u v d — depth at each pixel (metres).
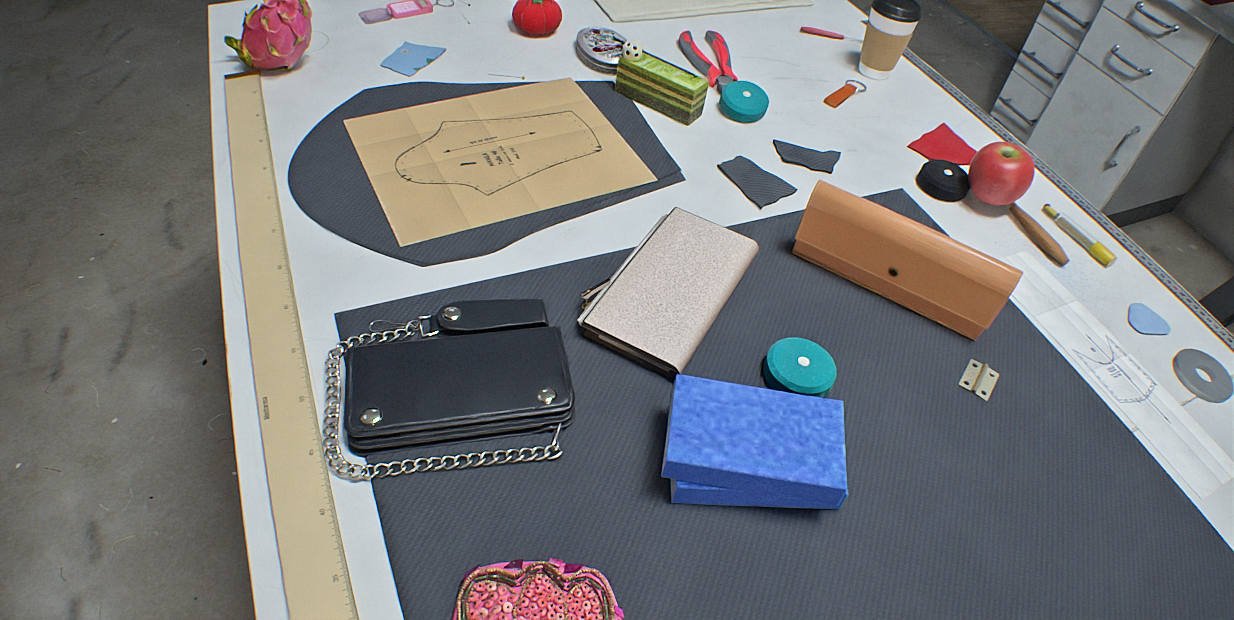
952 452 0.586
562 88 0.884
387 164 0.752
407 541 0.489
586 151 0.803
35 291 1.700
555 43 0.963
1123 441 0.609
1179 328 0.720
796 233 0.704
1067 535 0.543
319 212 0.695
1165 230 2.386
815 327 0.664
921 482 0.564
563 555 0.495
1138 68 1.926
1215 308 2.043
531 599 0.451
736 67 0.971
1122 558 0.533
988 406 0.622
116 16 2.622
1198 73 1.835
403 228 0.691
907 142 0.892
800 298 0.687
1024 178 0.759
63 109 2.204
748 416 0.527
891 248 0.656
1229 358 0.698
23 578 1.244
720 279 0.663
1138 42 1.939
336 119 0.798
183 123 2.205
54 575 1.259
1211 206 2.343
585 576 0.473
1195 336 0.714
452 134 0.799
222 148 0.750
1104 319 0.715
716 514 0.528
